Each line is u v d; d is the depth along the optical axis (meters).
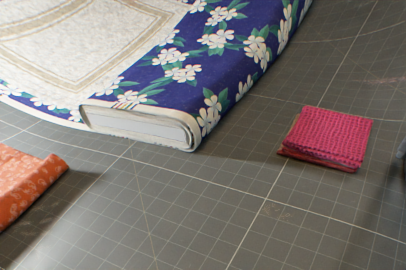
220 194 0.316
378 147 0.339
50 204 0.337
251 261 0.265
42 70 0.528
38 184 0.336
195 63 0.401
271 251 0.269
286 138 0.328
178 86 0.364
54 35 0.591
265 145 0.356
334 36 0.510
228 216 0.298
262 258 0.265
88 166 0.370
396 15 0.489
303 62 0.484
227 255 0.271
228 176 0.331
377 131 0.357
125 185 0.339
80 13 0.639
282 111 0.399
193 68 0.392
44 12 0.626
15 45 0.559
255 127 0.380
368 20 0.506
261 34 0.435
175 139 0.353
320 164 0.325
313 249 0.265
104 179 0.350
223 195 0.315
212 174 0.335
